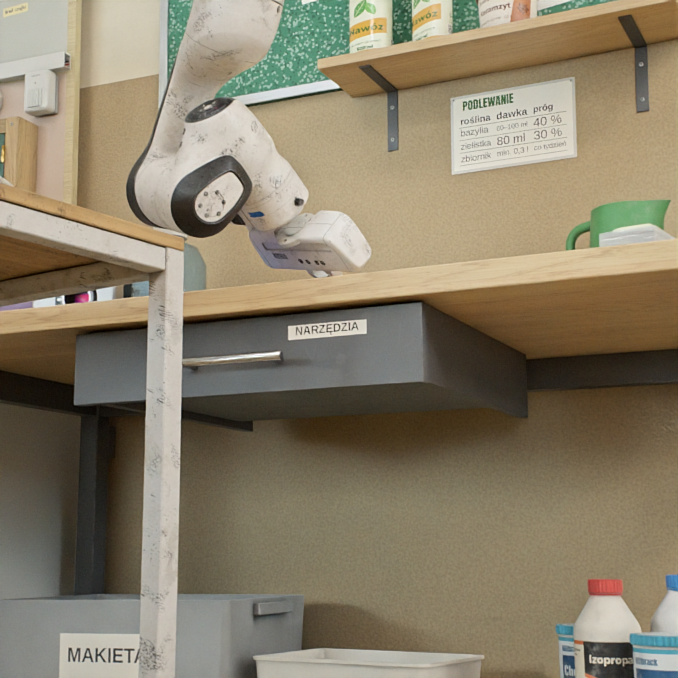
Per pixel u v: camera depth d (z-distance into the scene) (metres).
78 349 1.752
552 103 2.130
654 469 1.963
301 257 1.717
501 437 2.075
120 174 2.496
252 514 2.250
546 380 1.999
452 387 1.642
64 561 2.358
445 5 2.150
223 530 2.269
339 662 1.740
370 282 1.554
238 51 1.561
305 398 1.805
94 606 1.887
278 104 2.364
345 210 2.268
